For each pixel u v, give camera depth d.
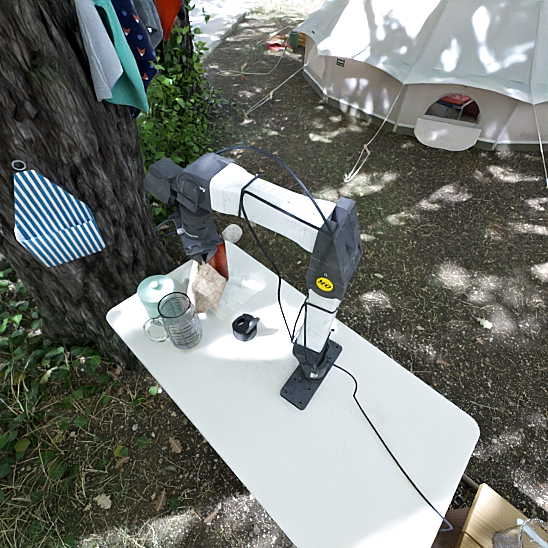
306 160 2.800
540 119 2.879
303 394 0.721
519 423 1.379
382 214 2.331
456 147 3.076
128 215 1.126
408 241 2.142
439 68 2.773
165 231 2.103
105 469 1.170
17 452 1.161
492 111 2.855
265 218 0.454
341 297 0.480
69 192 0.896
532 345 1.643
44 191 0.811
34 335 1.551
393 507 0.597
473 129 2.989
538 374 1.536
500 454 1.295
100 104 0.969
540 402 1.437
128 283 1.222
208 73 4.245
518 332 1.692
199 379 0.745
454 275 1.949
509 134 2.963
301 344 0.640
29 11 0.650
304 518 0.580
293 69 4.513
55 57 0.725
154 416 1.333
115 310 0.863
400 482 0.624
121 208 1.065
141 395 1.367
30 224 0.855
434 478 0.631
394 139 3.163
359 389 0.746
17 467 1.153
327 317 0.549
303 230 0.428
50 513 1.061
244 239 2.083
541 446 1.318
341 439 0.672
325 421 0.695
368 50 3.050
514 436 1.343
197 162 0.470
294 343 0.639
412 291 1.842
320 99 3.794
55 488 1.116
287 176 2.620
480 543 0.690
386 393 0.742
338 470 0.633
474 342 1.639
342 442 0.668
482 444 1.316
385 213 2.341
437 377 1.503
